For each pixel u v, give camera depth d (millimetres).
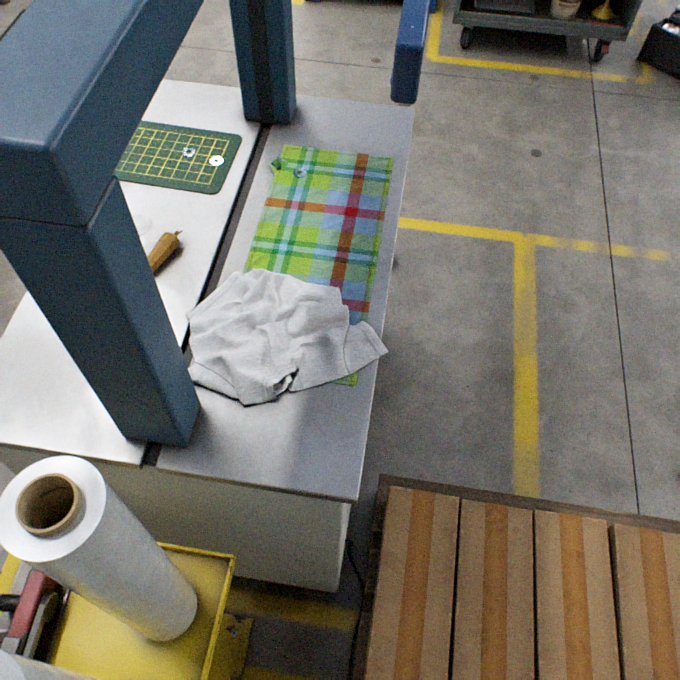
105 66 508
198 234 1118
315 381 951
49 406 924
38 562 557
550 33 2679
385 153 1246
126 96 550
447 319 2003
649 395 1860
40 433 900
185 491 973
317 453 889
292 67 1227
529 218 2257
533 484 1701
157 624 864
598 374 1897
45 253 551
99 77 501
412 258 2143
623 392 1864
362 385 952
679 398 1856
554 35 2916
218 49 2812
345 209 1157
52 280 585
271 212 1150
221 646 1460
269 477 868
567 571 1330
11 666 508
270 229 1126
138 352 675
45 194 486
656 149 2478
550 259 2150
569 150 2467
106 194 544
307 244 1107
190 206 1156
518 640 1255
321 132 1279
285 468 876
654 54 2751
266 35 1130
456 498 1416
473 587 1310
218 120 1295
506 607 1289
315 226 1132
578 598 1300
